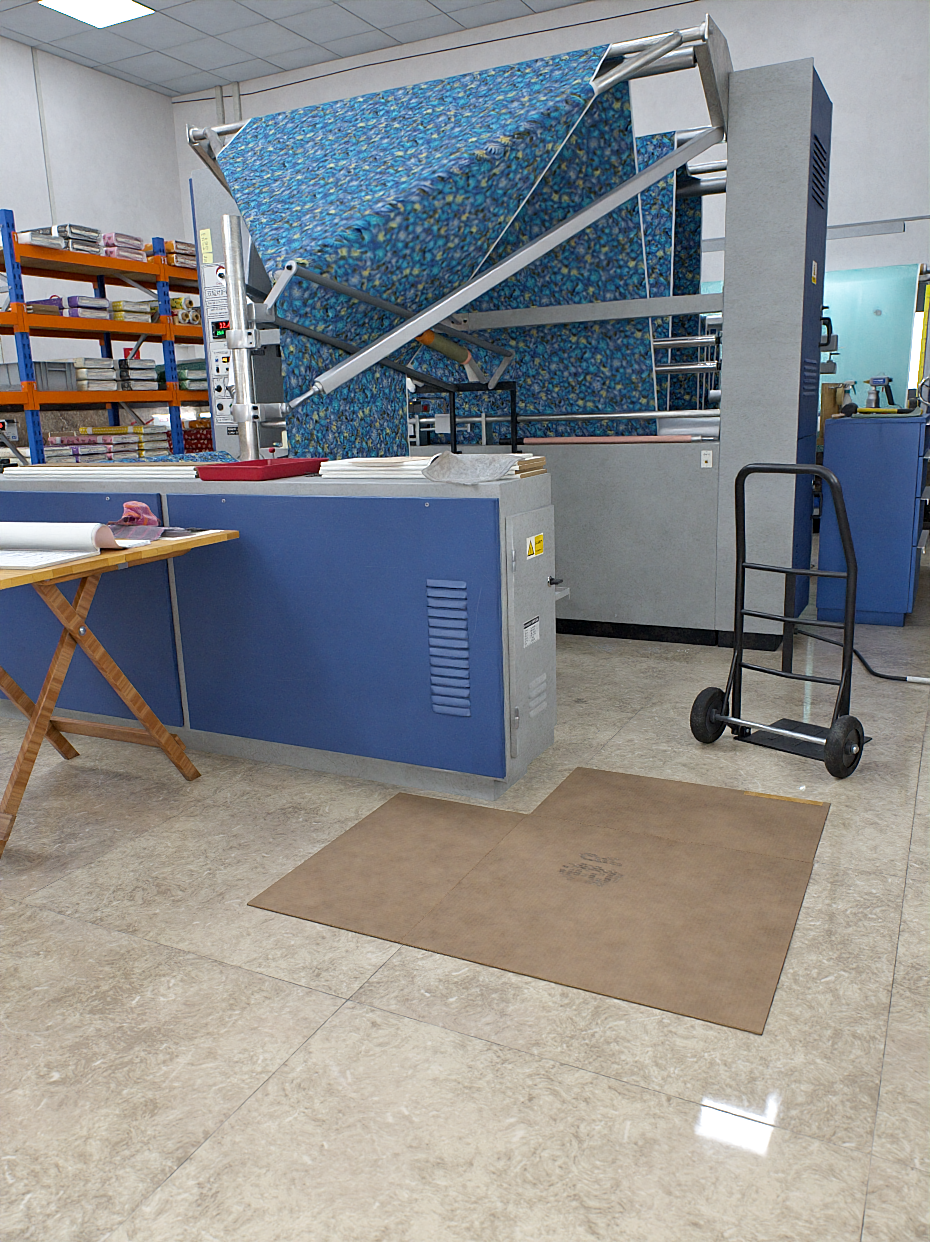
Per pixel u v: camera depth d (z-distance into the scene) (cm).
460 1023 151.8
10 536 212.6
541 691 235.5
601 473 377.2
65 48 786.7
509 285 390.1
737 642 265.8
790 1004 153.7
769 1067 139.5
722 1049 143.7
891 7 643.0
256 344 272.6
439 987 161.4
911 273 639.1
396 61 808.2
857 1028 147.3
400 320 330.1
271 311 280.0
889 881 190.9
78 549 208.7
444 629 224.0
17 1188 122.3
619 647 376.9
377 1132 129.6
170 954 174.0
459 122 316.5
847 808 224.9
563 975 162.7
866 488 387.9
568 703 309.7
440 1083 138.6
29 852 216.8
